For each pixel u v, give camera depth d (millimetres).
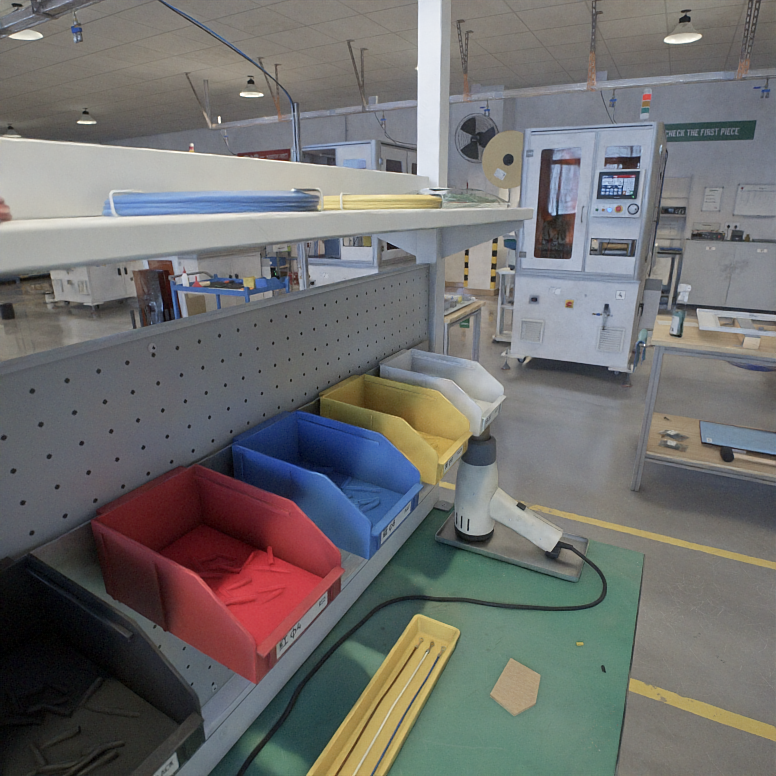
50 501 368
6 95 7092
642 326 4990
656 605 1863
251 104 8446
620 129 3637
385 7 4352
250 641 328
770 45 5190
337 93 7747
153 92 7350
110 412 401
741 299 6796
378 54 5748
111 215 314
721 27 4716
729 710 1452
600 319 4125
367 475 569
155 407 438
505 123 7520
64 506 378
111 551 382
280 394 585
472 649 714
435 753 574
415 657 699
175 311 4034
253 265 6903
